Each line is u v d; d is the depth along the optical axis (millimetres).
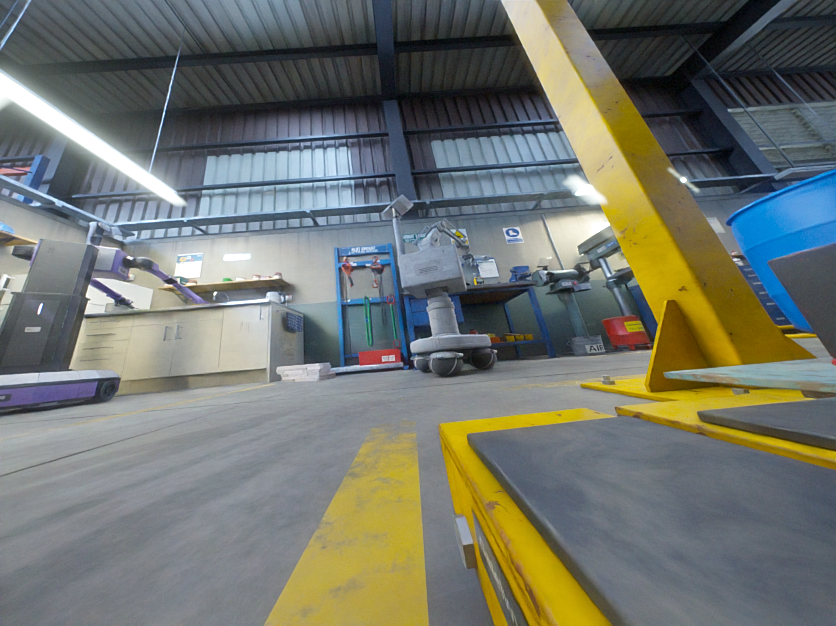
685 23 3240
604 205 580
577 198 3231
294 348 2186
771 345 387
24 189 2013
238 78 3462
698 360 425
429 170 3228
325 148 3580
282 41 3063
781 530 50
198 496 211
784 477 67
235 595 115
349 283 2593
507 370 1110
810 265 259
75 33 2820
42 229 2151
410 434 327
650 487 68
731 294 414
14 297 1186
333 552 135
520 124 3552
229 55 3158
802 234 923
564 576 50
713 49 3355
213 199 3302
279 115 3807
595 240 2373
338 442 320
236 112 3837
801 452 91
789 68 3820
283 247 2739
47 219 2191
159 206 3267
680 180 492
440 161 3444
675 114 3609
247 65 3298
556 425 126
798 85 3900
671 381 414
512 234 2764
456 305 1861
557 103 680
